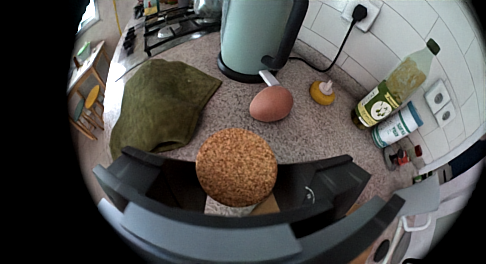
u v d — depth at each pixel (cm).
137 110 9.3
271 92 18.0
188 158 12.8
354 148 23.3
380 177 19.7
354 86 34.2
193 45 27.6
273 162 6.0
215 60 26.6
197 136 15.3
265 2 14.3
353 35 27.1
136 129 8.4
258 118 18.0
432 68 14.3
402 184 19.1
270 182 5.3
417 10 10.7
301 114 24.7
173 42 25.4
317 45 35.7
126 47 14.9
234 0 14.4
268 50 21.5
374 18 19.8
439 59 11.4
